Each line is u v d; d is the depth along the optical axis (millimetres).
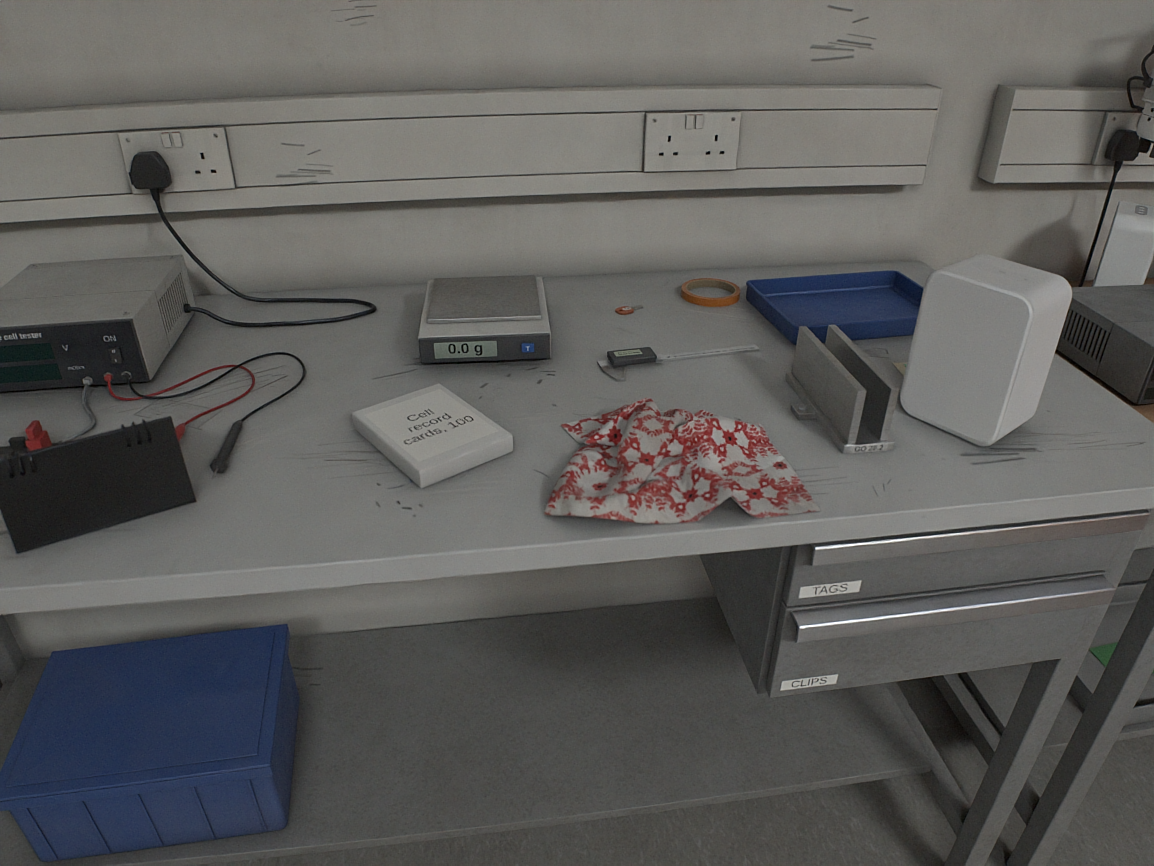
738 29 1217
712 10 1198
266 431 940
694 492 826
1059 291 847
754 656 996
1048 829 1290
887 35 1250
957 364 901
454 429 900
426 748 1426
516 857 1441
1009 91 1287
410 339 1153
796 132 1262
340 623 1704
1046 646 1006
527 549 767
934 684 1779
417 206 1287
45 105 1132
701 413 974
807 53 1249
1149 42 1309
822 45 1245
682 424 901
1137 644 1085
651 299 1281
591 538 775
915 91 1253
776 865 1427
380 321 1207
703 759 1408
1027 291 825
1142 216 1250
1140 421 965
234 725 1246
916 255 1455
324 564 743
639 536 779
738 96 1221
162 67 1131
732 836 1476
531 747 1429
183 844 1261
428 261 1335
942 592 926
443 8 1147
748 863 1431
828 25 1231
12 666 1543
